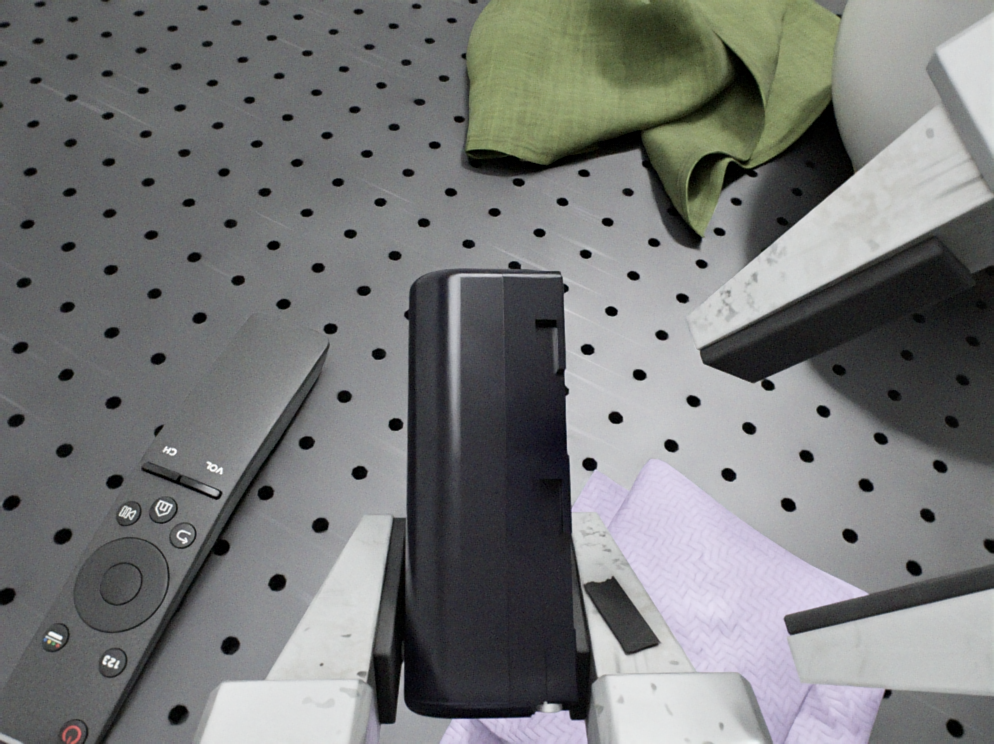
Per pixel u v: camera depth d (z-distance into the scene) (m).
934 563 0.304
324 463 0.308
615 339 0.353
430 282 0.104
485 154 0.412
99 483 0.297
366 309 0.352
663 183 0.405
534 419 0.099
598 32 0.442
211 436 0.287
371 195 0.391
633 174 0.414
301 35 0.460
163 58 0.439
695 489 0.290
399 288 0.360
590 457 0.318
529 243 0.381
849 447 0.330
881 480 0.322
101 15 0.456
